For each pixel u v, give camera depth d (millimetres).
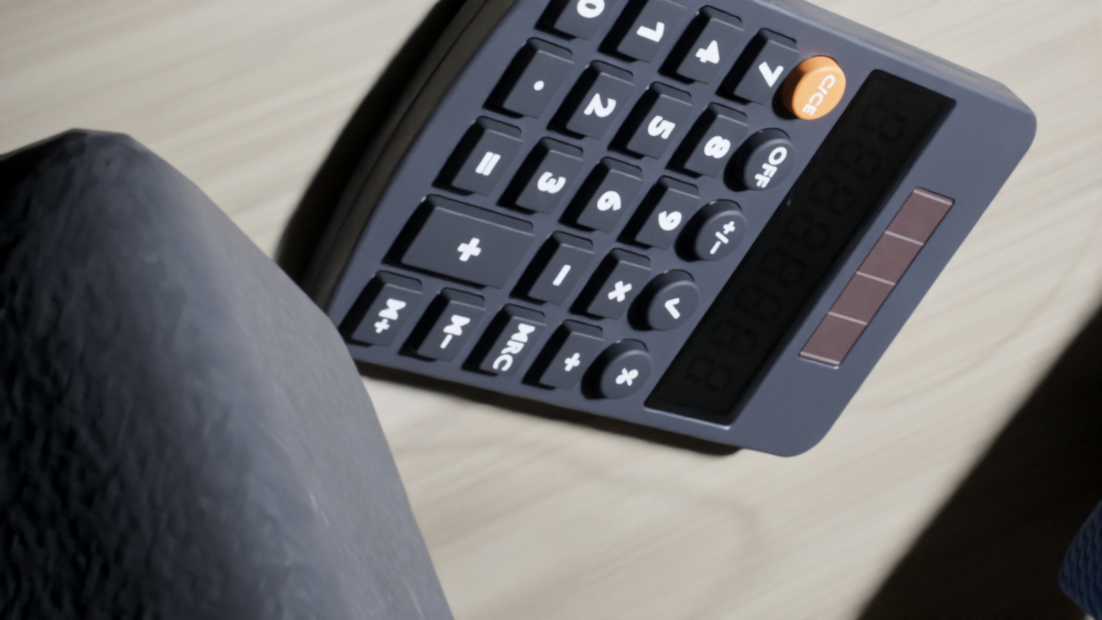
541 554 390
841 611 438
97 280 66
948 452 429
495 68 321
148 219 67
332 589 65
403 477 365
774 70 343
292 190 327
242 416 66
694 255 358
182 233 68
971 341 416
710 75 338
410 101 323
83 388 65
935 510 436
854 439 414
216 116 314
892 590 442
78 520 64
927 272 386
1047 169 402
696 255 355
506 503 380
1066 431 443
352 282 328
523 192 332
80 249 67
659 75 336
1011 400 430
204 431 65
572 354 353
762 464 405
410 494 368
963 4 372
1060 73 391
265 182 324
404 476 365
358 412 82
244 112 316
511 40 320
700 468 398
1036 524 454
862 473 420
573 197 340
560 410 375
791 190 361
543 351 353
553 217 340
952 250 387
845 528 426
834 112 357
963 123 372
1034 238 410
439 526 375
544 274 342
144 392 65
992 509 444
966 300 410
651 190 347
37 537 64
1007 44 381
